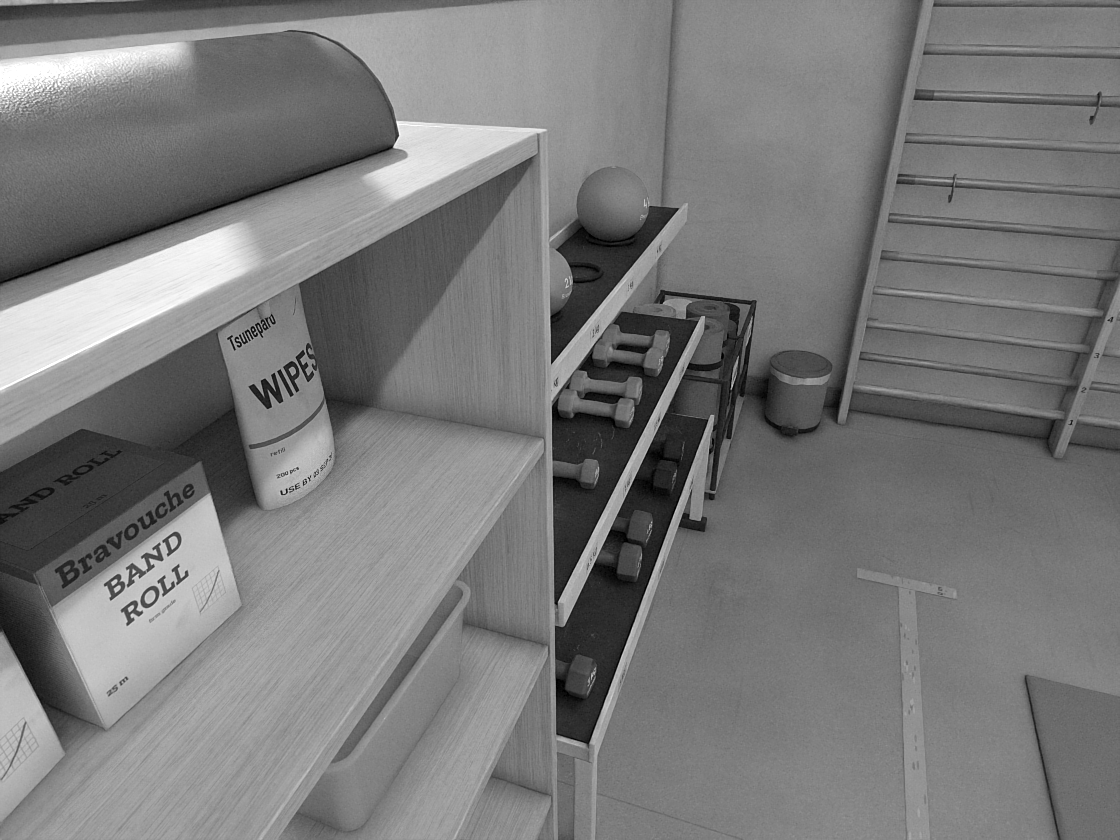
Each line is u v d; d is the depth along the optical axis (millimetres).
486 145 674
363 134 617
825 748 1956
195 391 904
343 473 839
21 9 677
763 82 2953
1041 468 3043
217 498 801
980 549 2621
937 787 1860
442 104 1399
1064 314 2875
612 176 1844
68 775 524
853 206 3058
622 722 2028
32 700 505
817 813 1805
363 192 532
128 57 485
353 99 610
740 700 2086
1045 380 3005
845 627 2315
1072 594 2430
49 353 308
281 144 537
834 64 2846
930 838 1751
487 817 1212
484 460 859
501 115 1644
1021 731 1995
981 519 2764
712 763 1921
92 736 551
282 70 563
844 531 2711
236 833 488
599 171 1871
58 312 346
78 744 545
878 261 2970
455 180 588
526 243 788
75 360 308
